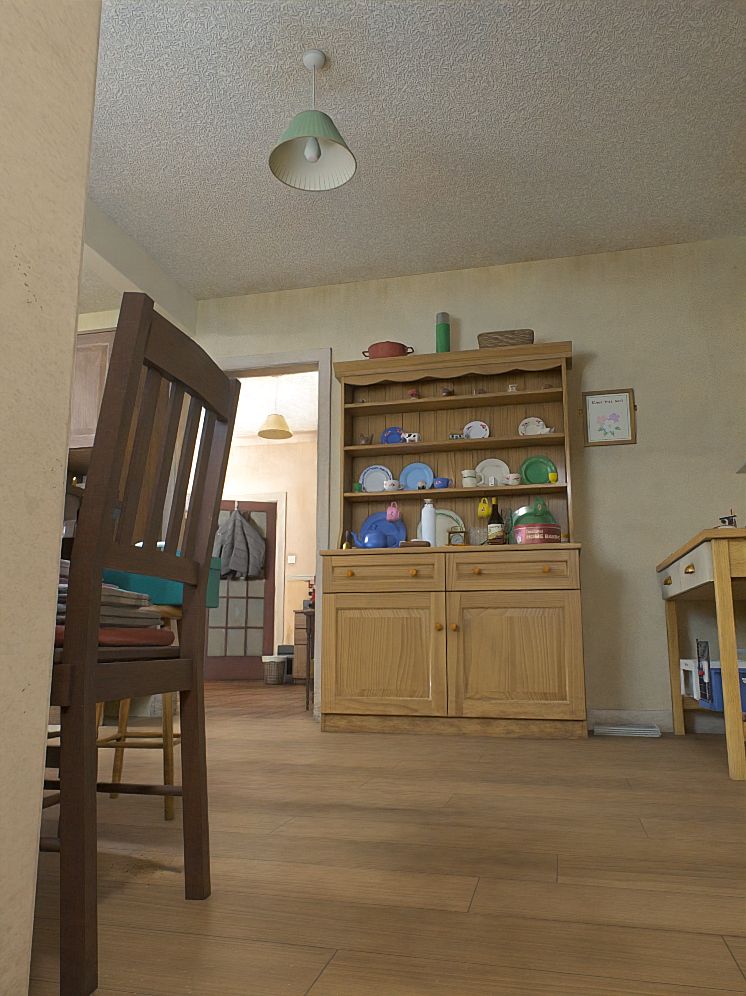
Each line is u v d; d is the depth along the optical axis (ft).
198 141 10.529
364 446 13.267
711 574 8.215
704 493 12.376
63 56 2.769
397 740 10.766
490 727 11.182
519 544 11.439
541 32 8.634
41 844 3.130
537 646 11.144
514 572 11.412
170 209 12.188
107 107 9.861
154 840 5.338
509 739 10.901
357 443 13.905
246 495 28.457
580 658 10.963
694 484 12.438
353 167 8.853
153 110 9.915
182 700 4.318
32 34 2.603
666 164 11.015
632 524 12.570
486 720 11.213
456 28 8.580
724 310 12.801
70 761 3.153
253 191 11.696
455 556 11.672
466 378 13.604
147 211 12.246
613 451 12.852
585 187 11.576
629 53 8.939
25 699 2.434
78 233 2.815
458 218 12.431
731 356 12.643
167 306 14.197
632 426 12.788
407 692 11.506
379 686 11.617
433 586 11.675
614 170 11.157
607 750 9.815
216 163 11.012
